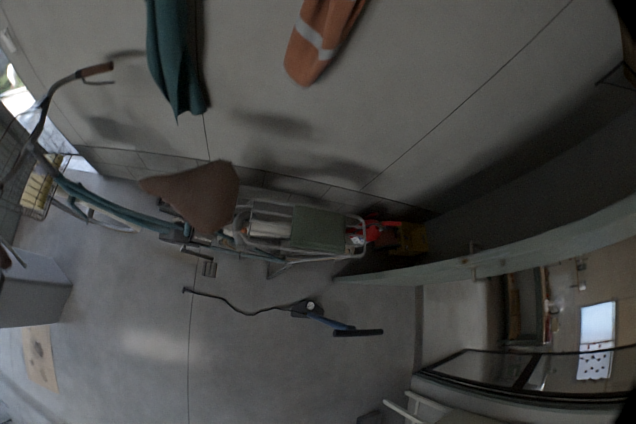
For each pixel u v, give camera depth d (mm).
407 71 454
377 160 895
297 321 1202
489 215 990
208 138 812
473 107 495
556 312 1112
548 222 564
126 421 559
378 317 1370
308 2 270
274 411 924
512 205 819
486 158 718
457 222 1261
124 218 667
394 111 611
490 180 876
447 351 1438
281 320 1176
